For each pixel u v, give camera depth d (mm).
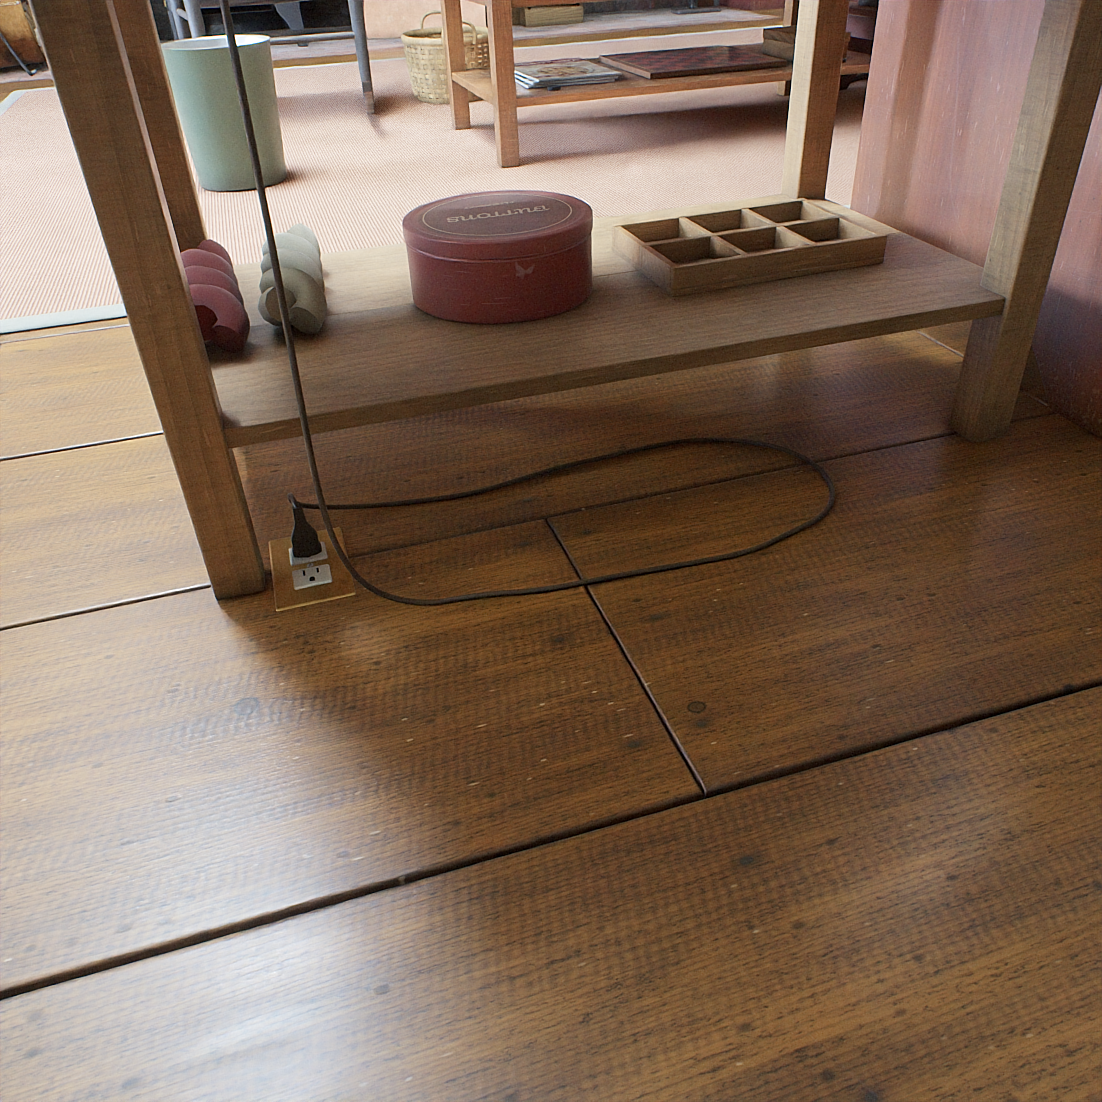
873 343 1224
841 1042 483
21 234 1813
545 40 4111
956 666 711
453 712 693
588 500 932
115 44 580
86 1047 497
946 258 1006
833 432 1028
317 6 4922
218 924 555
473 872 578
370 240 1683
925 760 637
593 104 2726
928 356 1183
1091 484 917
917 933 531
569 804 619
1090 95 806
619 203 1820
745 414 1072
